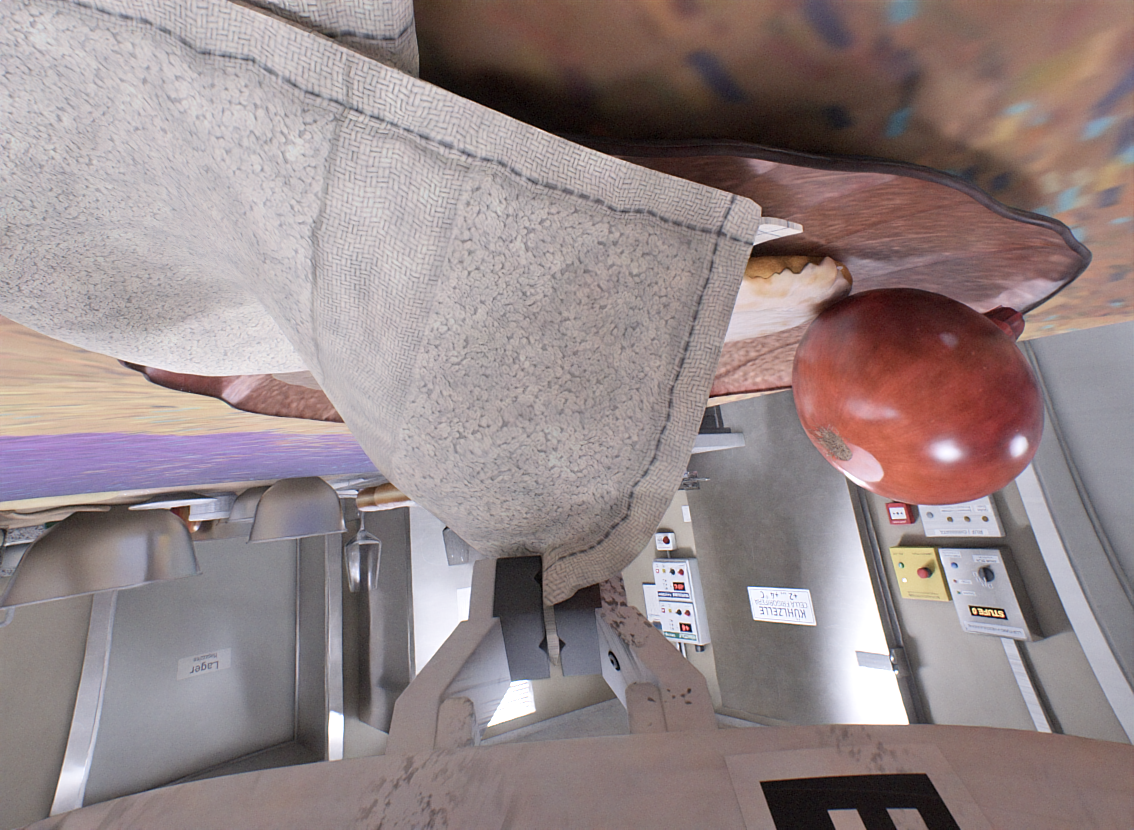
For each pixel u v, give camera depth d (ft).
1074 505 9.338
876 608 10.389
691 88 0.498
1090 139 0.658
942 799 0.315
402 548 10.828
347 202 0.348
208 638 12.157
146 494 4.094
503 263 0.369
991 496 9.534
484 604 0.466
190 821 0.343
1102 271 1.131
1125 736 8.667
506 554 0.519
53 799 9.632
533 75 0.463
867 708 10.429
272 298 0.415
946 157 0.658
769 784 0.321
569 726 13.484
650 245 0.388
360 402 0.422
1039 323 1.511
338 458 2.875
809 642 11.195
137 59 0.331
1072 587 8.871
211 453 2.245
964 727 0.344
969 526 9.641
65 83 0.359
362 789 0.341
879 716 10.294
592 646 0.467
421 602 10.462
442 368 0.385
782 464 11.797
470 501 0.436
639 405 0.407
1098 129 0.641
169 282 0.570
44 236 0.474
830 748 0.334
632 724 0.378
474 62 0.444
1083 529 9.245
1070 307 1.378
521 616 0.457
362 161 0.340
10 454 1.790
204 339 0.655
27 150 0.402
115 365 1.072
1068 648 8.950
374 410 0.417
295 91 0.327
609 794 0.325
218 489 4.366
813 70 0.495
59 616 10.041
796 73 0.496
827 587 11.010
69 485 2.687
